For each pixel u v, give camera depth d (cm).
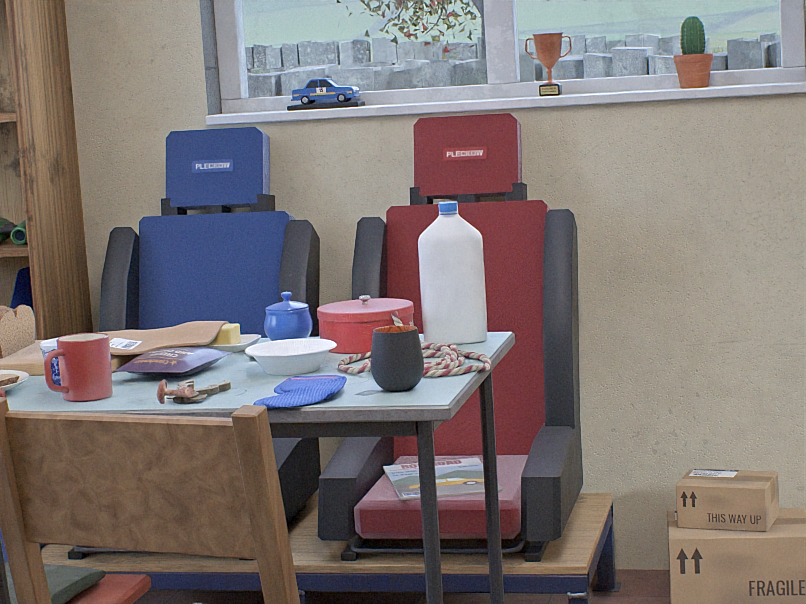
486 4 403.5
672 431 398.7
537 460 349.4
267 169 403.1
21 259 426.5
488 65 405.5
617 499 404.0
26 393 277.3
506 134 386.5
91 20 414.3
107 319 394.8
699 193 389.2
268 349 287.7
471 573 343.0
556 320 371.2
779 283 388.4
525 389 380.0
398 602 391.9
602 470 403.7
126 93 415.1
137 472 202.1
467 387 261.8
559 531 339.8
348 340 295.0
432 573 255.8
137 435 200.6
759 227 387.5
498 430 380.4
